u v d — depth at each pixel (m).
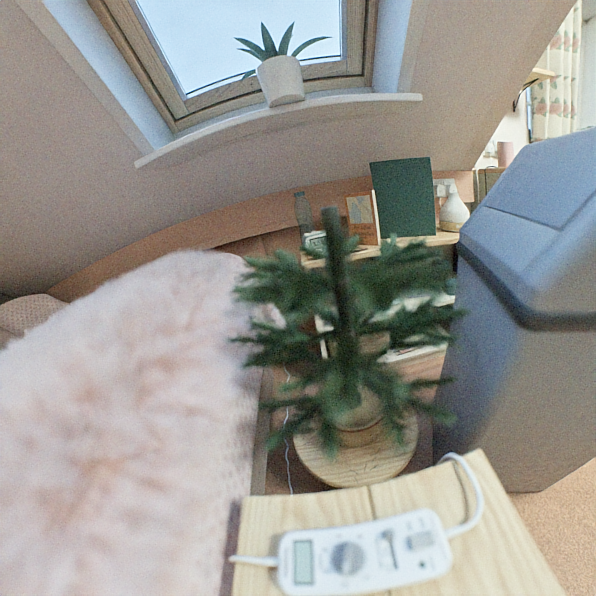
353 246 0.403
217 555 0.181
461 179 0.779
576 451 0.196
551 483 0.258
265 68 0.346
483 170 0.709
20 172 0.355
